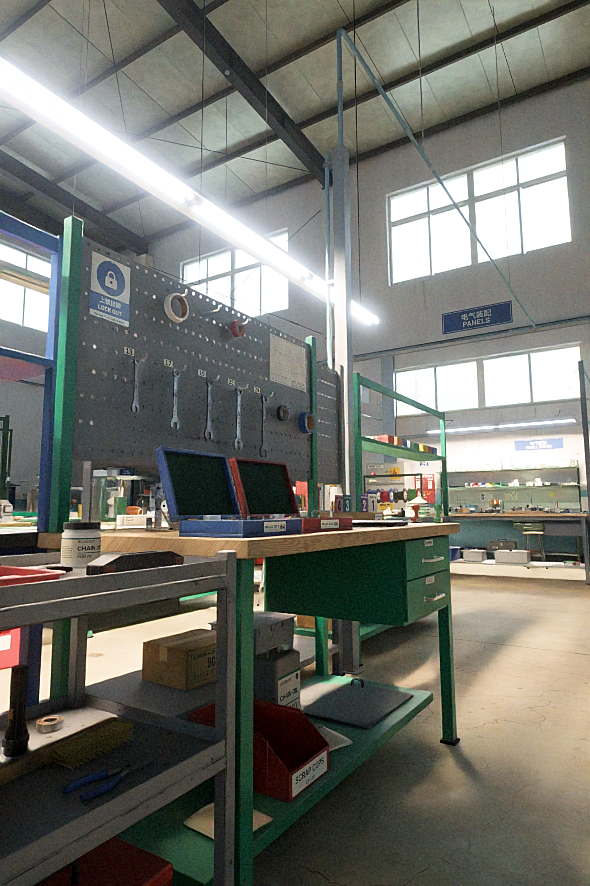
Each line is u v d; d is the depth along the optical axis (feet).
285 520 4.214
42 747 3.158
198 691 7.499
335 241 11.378
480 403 34.219
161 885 3.104
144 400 5.881
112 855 3.265
